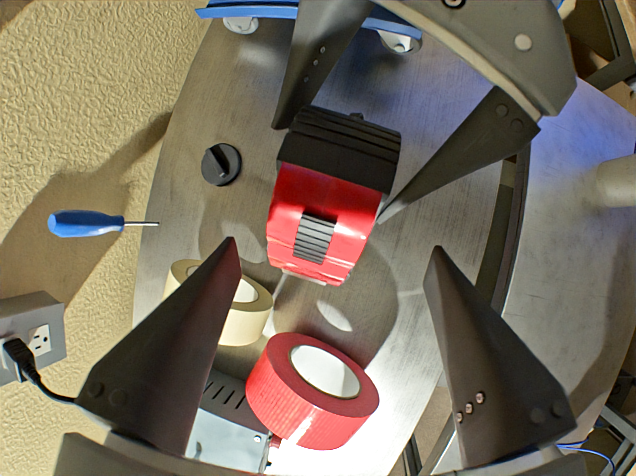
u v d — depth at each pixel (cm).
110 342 34.9
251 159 32.9
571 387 38.1
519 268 39.2
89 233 20.1
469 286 8.2
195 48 36.3
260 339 33.8
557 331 38.5
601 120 35.2
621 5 23.1
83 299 28.5
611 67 38.3
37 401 19.0
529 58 5.9
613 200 33.1
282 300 33.2
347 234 11.7
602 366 36.9
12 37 9.0
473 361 6.4
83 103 21.4
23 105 13.9
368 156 11.5
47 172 19.6
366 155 11.5
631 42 25.1
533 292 39.0
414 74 30.2
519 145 7.9
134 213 36.3
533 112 7.8
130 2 20.3
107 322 33.9
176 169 34.1
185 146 33.9
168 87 34.5
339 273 14.5
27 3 8.4
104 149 27.1
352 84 31.2
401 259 31.5
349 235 11.7
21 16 8.6
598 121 35.4
